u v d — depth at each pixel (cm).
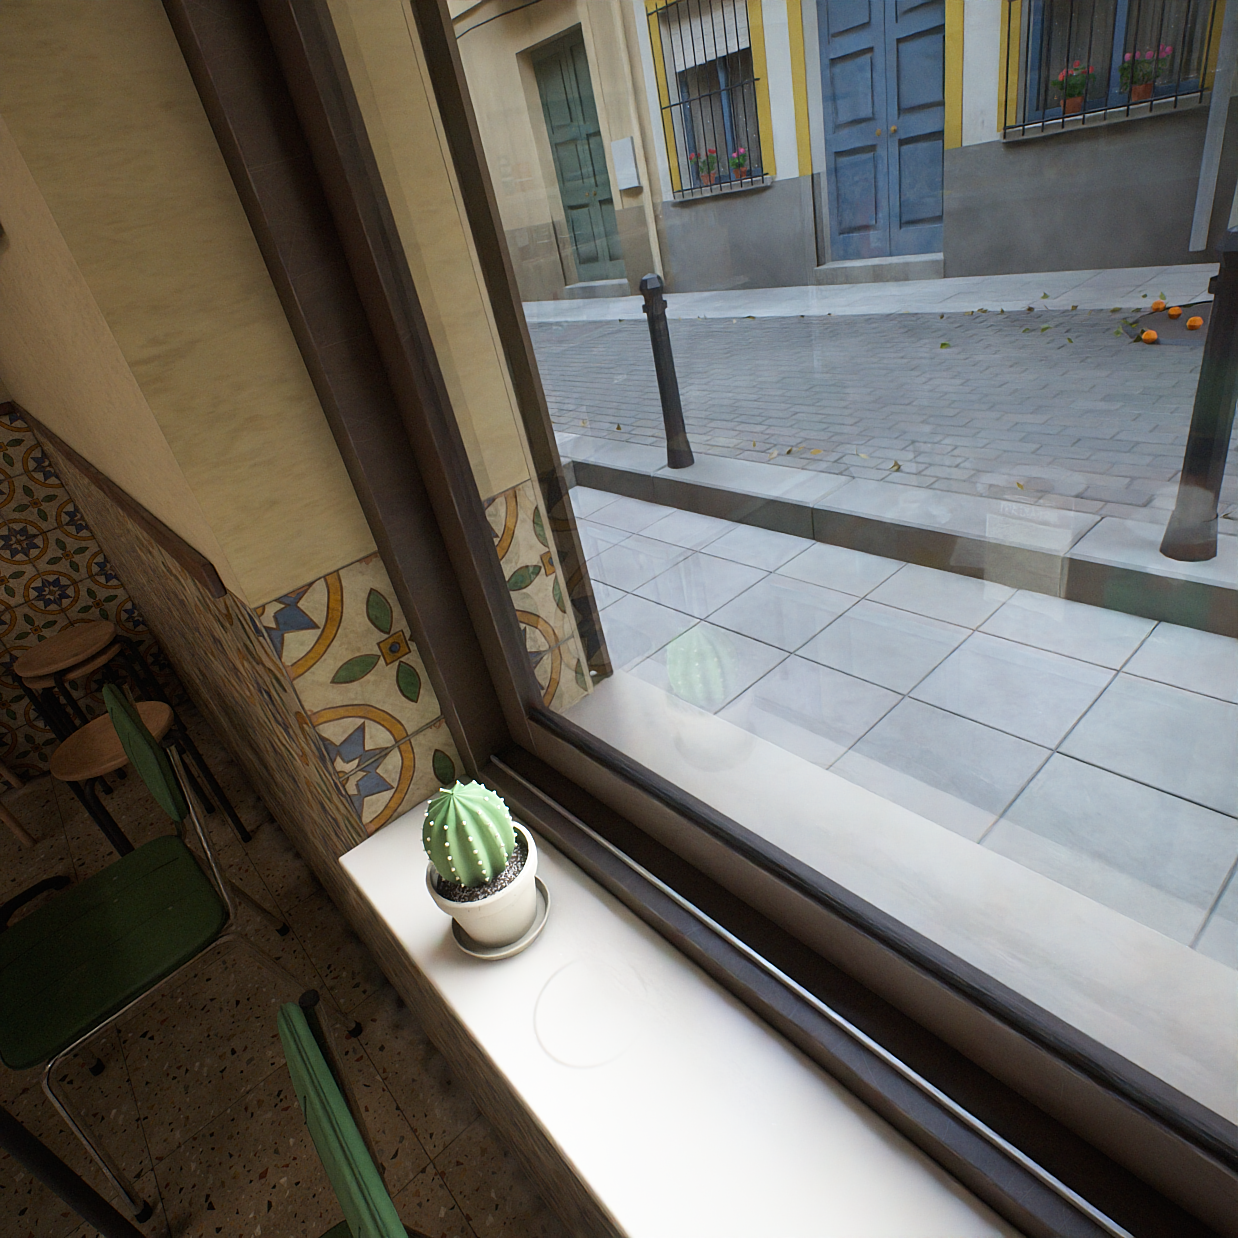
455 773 83.3
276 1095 152.7
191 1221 135.5
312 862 182.3
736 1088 49.9
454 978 61.4
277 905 197.2
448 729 81.1
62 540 262.8
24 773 273.2
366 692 73.8
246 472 61.7
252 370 60.1
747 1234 43.1
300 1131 145.4
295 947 184.1
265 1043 163.3
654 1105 50.0
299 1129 145.8
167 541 79.1
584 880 67.4
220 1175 141.4
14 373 170.1
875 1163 44.8
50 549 261.2
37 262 64.8
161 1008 176.6
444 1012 104.1
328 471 66.0
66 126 49.4
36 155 48.8
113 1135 152.4
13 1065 120.0
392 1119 143.9
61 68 48.5
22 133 48.2
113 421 76.3
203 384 58.2
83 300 56.3
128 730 129.7
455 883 60.1
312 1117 66.6
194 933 135.0
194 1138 148.5
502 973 60.9
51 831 245.1
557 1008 57.4
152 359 55.7
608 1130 49.3
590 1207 81.3
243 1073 158.3
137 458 75.6
